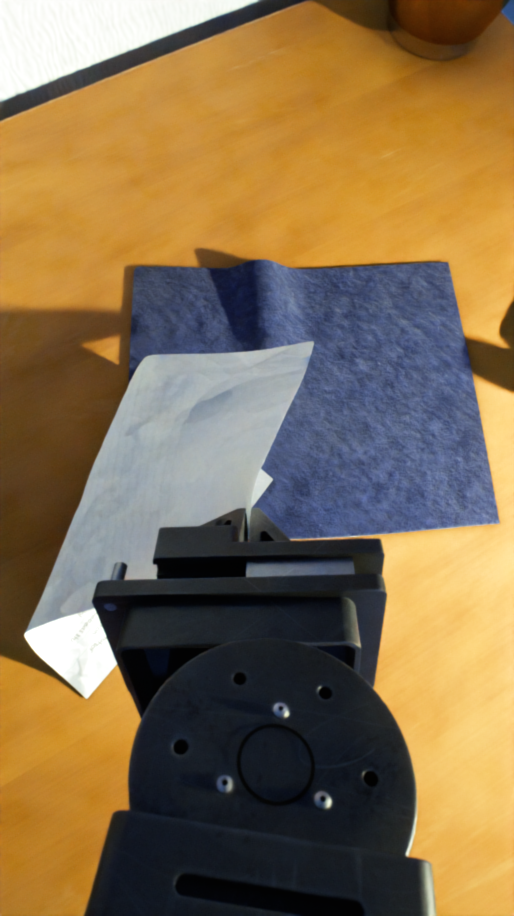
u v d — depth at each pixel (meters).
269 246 0.513
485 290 0.511
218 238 0.513
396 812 0.107
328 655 0.131
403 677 0.419
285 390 0.360
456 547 0.447
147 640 0.191
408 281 0.506
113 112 0.547
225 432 0.347
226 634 0.191
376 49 0.584
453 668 0.422
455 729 0.410
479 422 0.472
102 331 0.484
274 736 0.115
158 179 0.528
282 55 0.576
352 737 0.117
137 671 0.214
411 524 0.447
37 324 0.483
